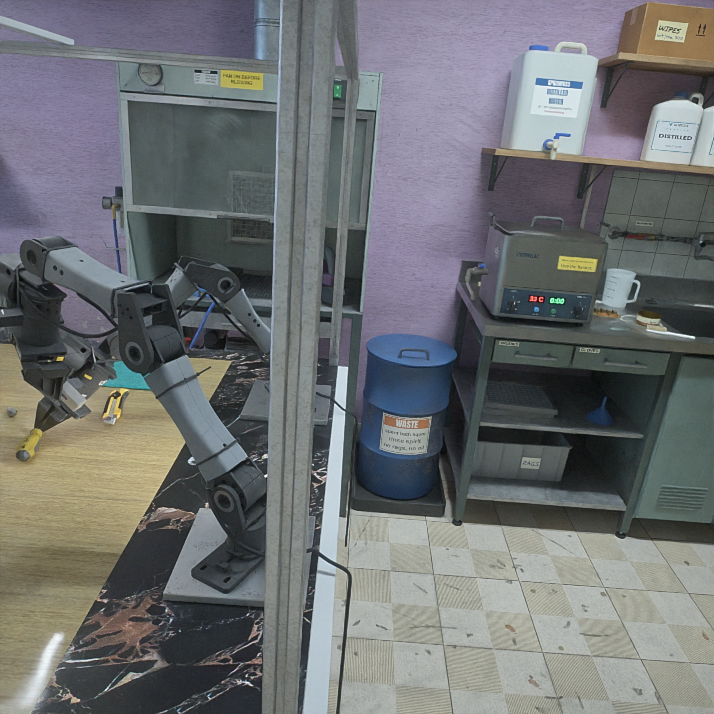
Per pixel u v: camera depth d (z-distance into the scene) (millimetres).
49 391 1045
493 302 2035
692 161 2251
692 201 2428
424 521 2313
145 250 2095
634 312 2307
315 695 735
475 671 1667
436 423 2307
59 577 882
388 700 1559
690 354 2068
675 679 1690
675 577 2110
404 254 2550
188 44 2275
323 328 2025
